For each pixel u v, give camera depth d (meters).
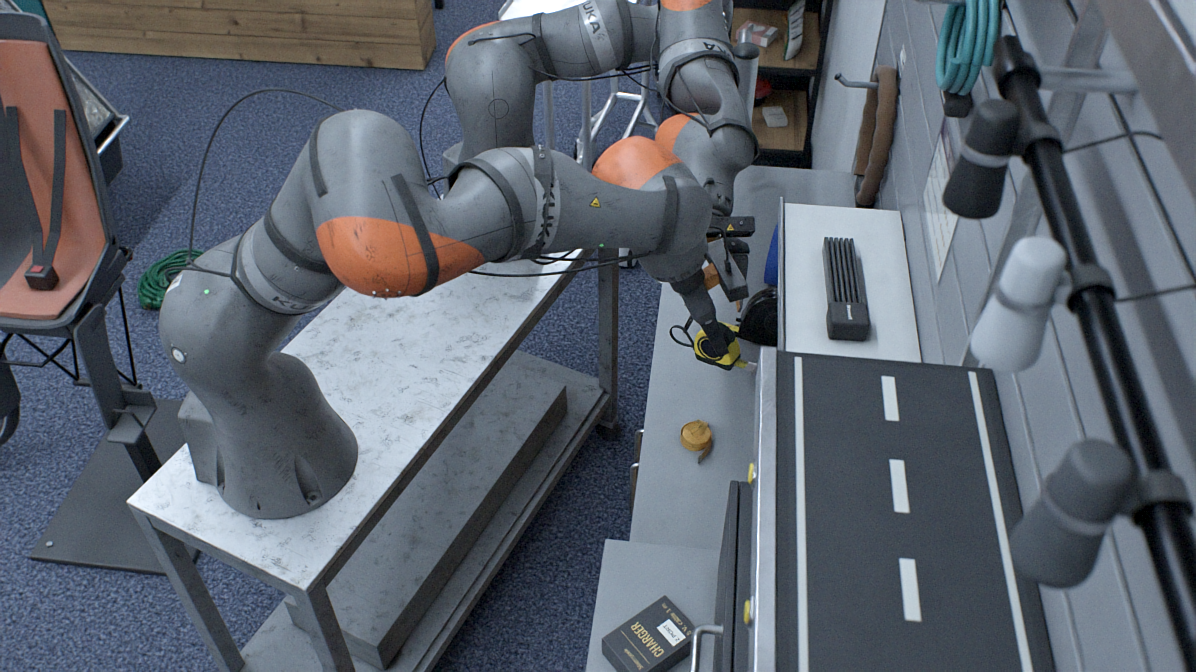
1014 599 0.889
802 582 0.904
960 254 1.281
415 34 4.149
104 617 2.416
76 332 2.079
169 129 3.969
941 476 0.988
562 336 3.101
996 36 1.177
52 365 3.032
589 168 2.955
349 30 4.176
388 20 4.121
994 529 0.943
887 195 1.839
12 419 2.601
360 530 1.651
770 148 3.584
